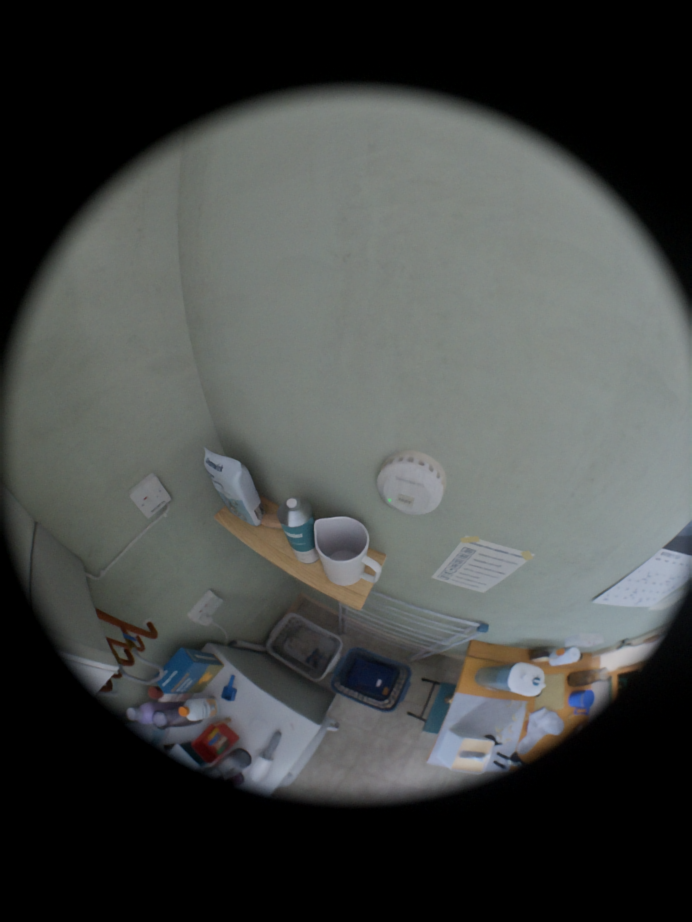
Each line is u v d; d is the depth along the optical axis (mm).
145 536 369
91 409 221
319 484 429
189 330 375
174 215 198
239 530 501
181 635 449
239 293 268
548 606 323
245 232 200
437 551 381
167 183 132
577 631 322
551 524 232
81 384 189
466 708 375
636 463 126
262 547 468
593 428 151
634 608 173
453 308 174
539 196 66
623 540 165
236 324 305
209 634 581
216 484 465
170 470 431
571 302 110
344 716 679
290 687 586
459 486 281
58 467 163
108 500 275
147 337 293
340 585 402
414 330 204
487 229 112
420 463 276
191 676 318
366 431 306
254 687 420
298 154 108
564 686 289
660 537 114
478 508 284
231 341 332
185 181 147
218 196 166
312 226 173
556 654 370
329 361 271
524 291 130
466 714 352
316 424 343
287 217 172
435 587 469
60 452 167
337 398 298
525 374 171
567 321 122
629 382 105
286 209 165
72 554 172
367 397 276
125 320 233
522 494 237
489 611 439
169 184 137
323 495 445
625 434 127
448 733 292
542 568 279
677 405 68
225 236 212
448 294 168
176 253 258
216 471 426
